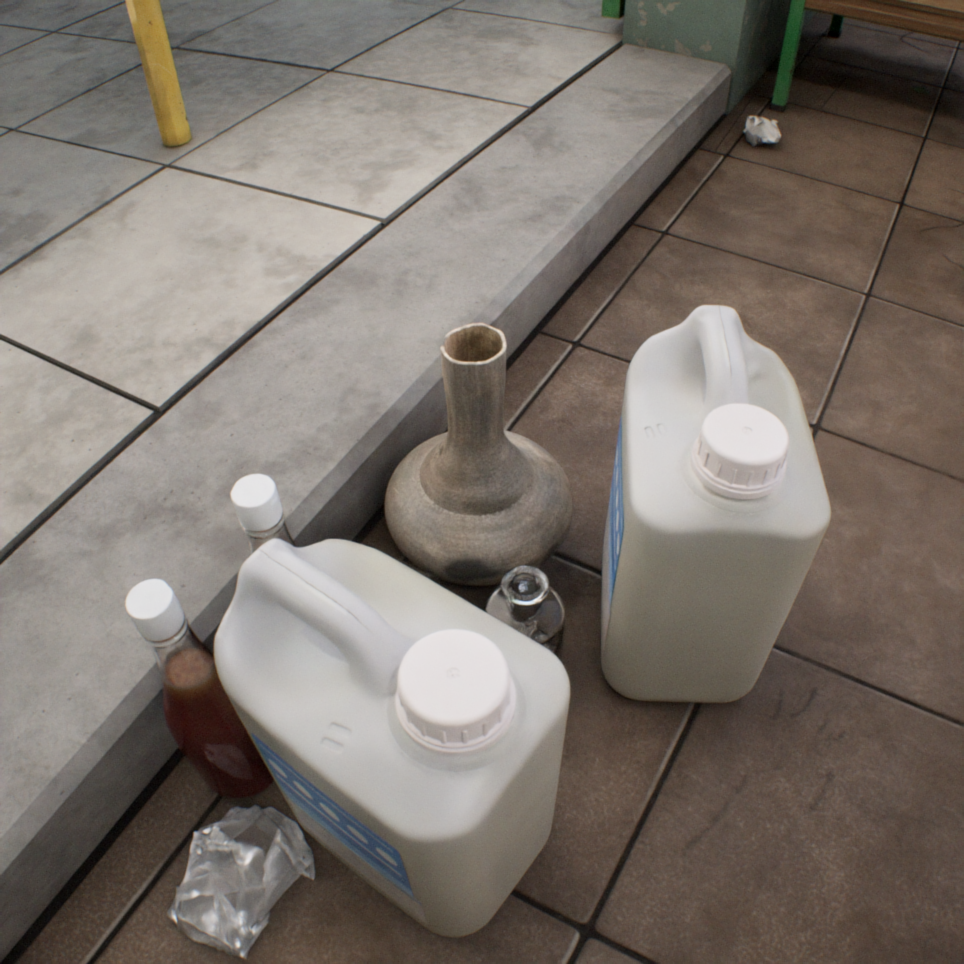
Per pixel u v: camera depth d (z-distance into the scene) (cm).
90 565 68.3
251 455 76.6
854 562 79.2
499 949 56.8
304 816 55.7
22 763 56.1
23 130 131.8
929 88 160.3
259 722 44.2
